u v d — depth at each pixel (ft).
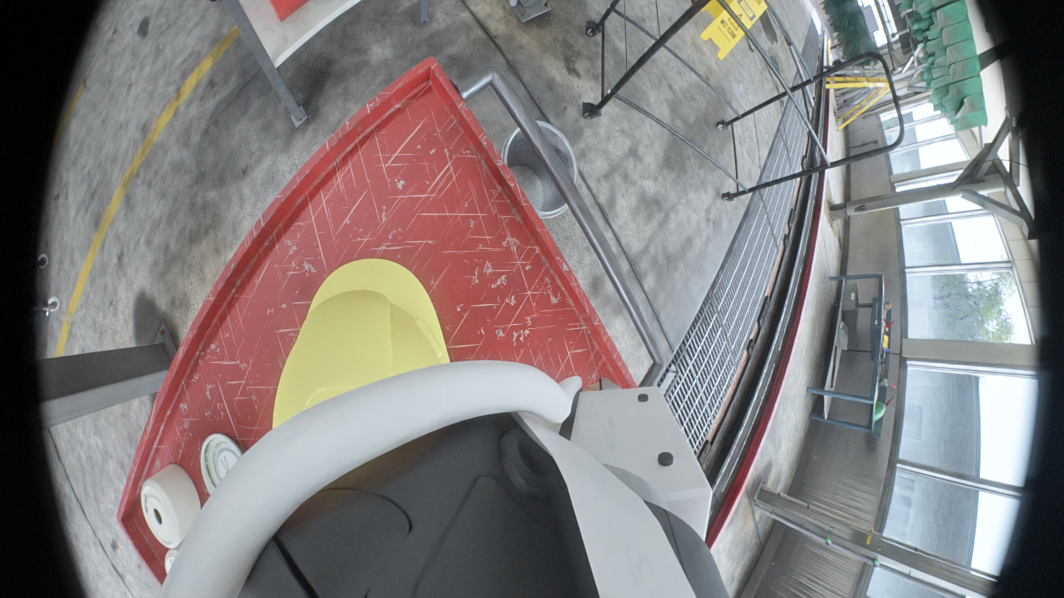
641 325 1.467
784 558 6.599
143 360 1.379
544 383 0.177
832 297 9.975
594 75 4.270
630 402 0.468
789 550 6.624
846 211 9.185
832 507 6.125
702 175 5.289
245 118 2.299
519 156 3.567
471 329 1.206
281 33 1.739
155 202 1.671
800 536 6.584
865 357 7.709
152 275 1.713
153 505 0.424
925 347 4.989
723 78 5.904
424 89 1.104
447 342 1.169
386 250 1.070
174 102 1.653
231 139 2.232
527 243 1.296
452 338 1.177
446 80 1.054
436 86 1.100
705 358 5.284
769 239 6.621
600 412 0.451
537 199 3.887
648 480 0.279
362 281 0.996
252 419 0.831
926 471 3.413
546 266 1.331
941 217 5.454
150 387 1.489
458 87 1.062
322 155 0.876
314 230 0.950
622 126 4.470
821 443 7.864
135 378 1.192
